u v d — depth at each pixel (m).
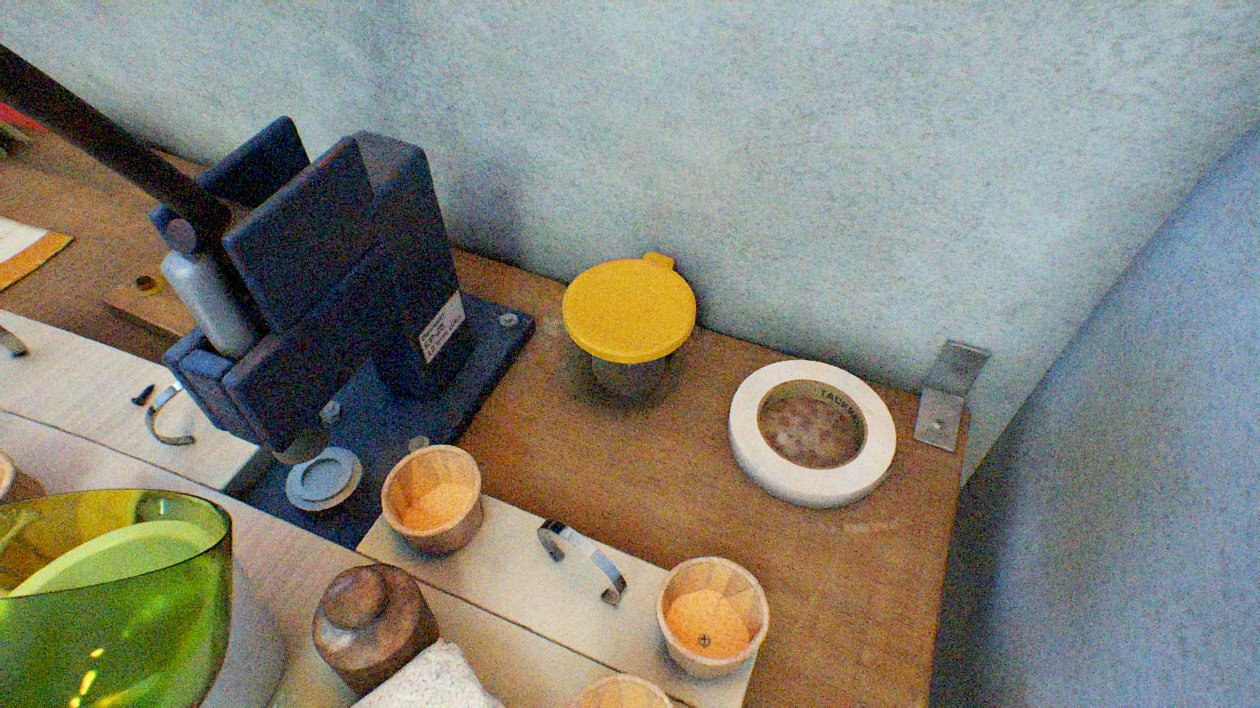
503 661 0.411
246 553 0.452
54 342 0.559
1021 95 0.404
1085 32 0.374
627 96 0.504
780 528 0.502
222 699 0.355
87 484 0.484
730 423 0.535
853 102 0.442
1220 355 0.318
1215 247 0.358
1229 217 0.359
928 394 0.574
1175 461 0.320
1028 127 0.414
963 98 0.416
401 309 0.468
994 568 0.496
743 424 0.534
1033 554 0.435
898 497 0.519
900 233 0.493
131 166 0.299
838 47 0.423
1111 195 0.423
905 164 0.457
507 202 0.630
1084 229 0.443
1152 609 0.302
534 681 0.405
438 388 0.542
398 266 0.448
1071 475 0.418
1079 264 0.460
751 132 0.484
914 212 0.478
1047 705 0.362
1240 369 0.302
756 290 0.584
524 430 0.553
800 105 0.457
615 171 0.555
